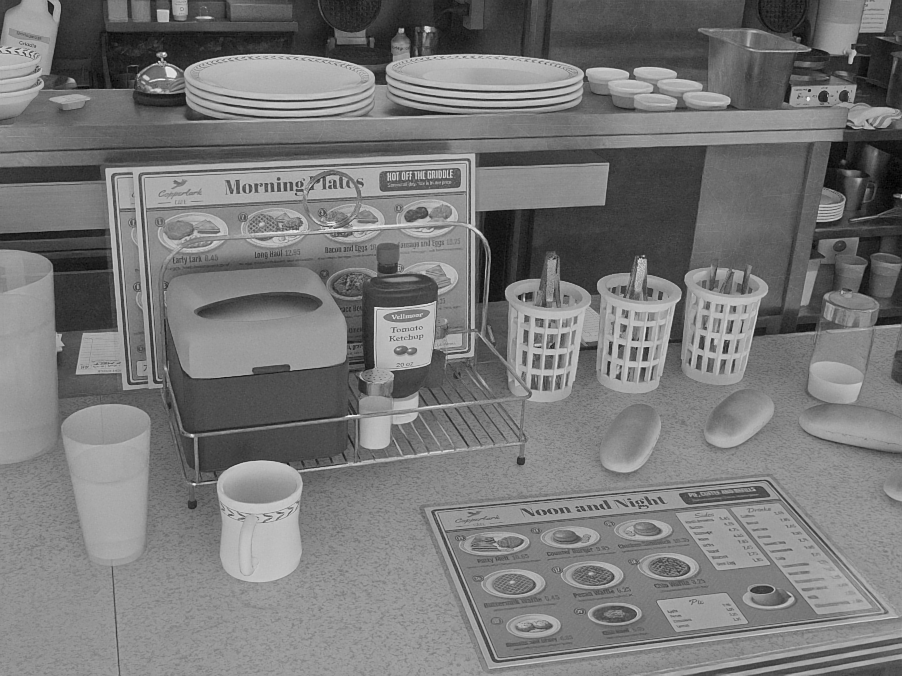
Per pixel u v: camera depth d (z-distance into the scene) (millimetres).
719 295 1556
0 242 3340
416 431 1376
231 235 1332
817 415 1481
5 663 1034
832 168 4416
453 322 1535
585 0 3422
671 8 3511
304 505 1289
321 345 1243
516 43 3506
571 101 1666
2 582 1138
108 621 1093
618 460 1372
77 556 1183
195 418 1232
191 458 1255
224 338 1206
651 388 1588
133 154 1421
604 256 3796
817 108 1678
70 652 1052
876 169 4542
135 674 1030
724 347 1658
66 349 2089
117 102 1619
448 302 1526
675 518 1301
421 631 1104
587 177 1693
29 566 1163
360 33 3875
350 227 1376
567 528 1271
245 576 1155
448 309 1528
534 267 3738
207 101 1510
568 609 1142
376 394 1295
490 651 1080
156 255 1387
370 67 3682
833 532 1295
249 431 1256
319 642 1082
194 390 1218
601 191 1709
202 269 1409
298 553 1177
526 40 3438
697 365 1662
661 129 1616
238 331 1213
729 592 1181
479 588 1166
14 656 1043
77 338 2133
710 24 3570
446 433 1375
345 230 1373
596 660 1079
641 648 1095
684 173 3757
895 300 4379
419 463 1384
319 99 1560
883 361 1718
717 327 1628
